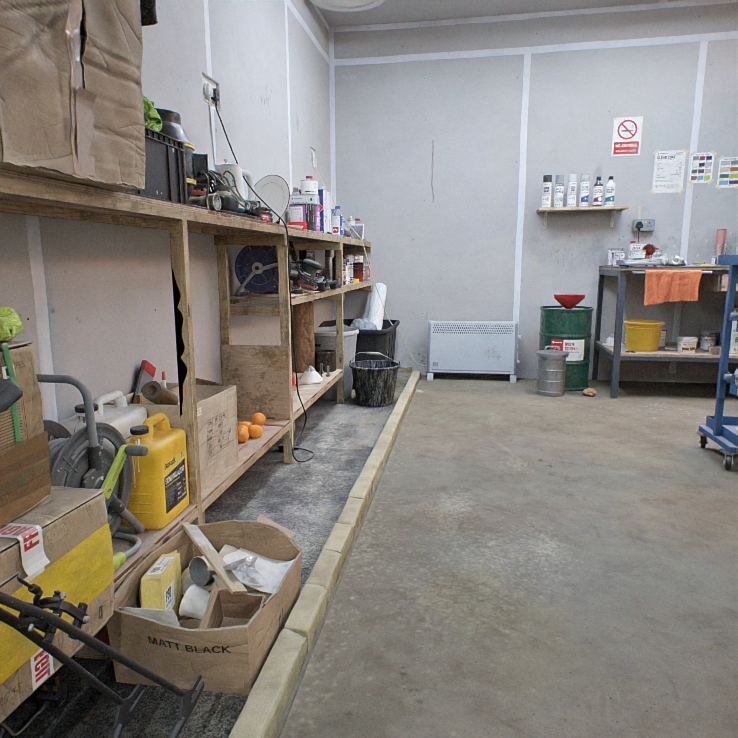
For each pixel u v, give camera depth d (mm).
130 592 1435
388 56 4755
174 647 1312
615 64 4524
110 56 1231
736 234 4592
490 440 3283
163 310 2267
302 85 4063
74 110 1142
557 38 4554
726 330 2878
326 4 4130
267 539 1721
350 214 5008
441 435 3378
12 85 1012
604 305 4820
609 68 4534
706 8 4380
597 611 1694
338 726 1281
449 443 3230
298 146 3999
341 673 1441
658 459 2973
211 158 2659
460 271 4948
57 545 1087
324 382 3554
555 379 4310
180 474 1749
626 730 1274
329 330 4342
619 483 2654
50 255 1654
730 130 4483
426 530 2192
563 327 4445
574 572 1901
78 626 951
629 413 3858
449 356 4911
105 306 1905
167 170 1726
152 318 2189
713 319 4716
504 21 4590
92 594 1184
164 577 1446
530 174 4741
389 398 3952
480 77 4679
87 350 1821
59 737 1230
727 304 2861
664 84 4498
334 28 4783
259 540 1725
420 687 1394
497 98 4686
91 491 1205
